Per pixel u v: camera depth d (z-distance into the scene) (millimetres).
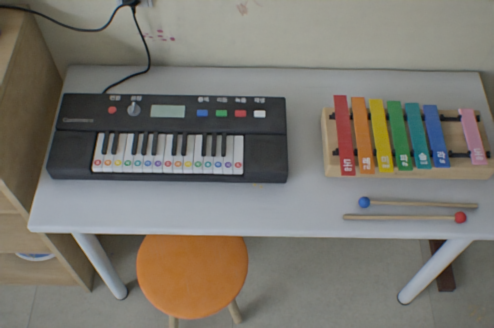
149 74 1196
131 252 1620
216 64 1216
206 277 1242
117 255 1614
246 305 1537
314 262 1611
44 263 1516
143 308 1528
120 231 998
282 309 1532
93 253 1217
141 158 1024
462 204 1019
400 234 996
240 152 1035
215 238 1296
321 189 1043
